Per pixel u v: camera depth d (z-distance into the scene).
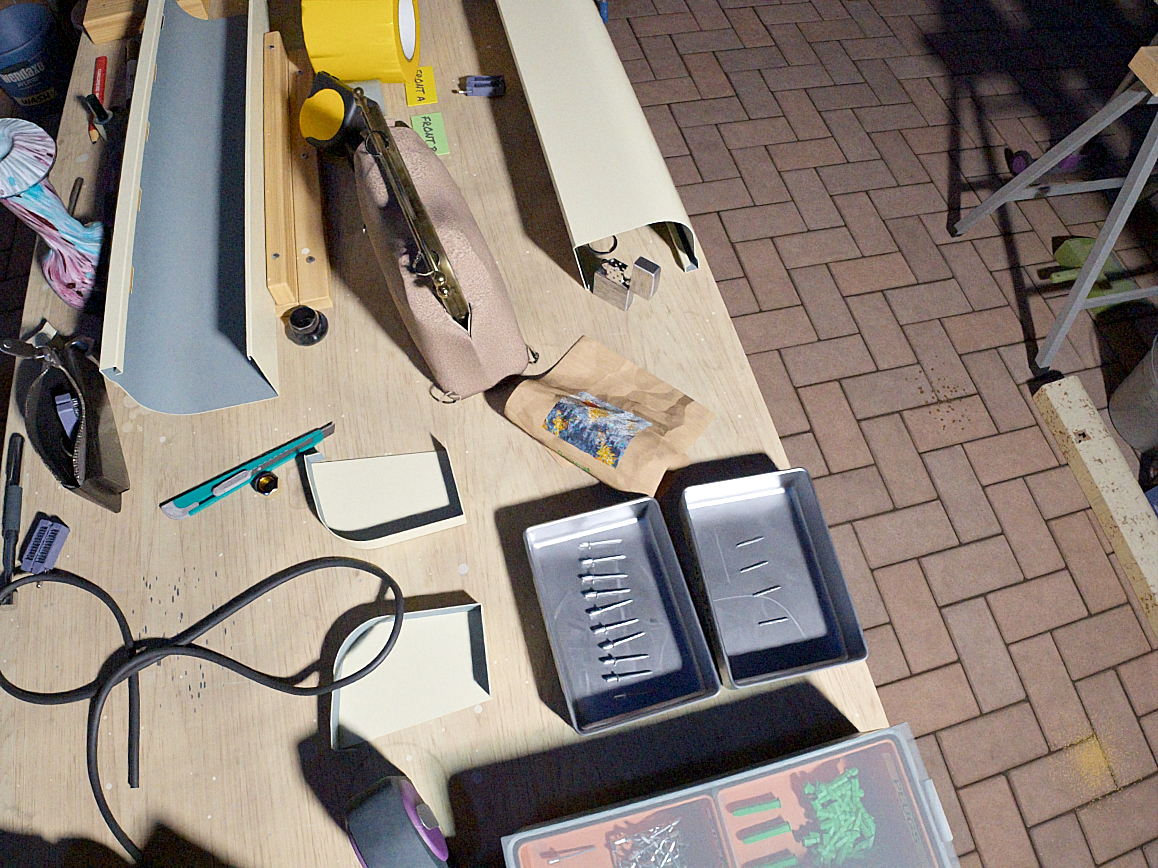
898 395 1.683
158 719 0.508
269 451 0.610
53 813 0.473
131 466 0.599
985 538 1.532
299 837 0.478
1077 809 1.280
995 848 1.247
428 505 0.591
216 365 0.626
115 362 0.522
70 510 0.578
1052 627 1.442
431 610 0.534
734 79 2.183
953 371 1.720
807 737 0.519
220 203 0.713
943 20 2.399
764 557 0.577
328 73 0.733
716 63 2.217
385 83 0.827
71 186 0.746
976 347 1.754
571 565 0.570
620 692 0.527
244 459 0.605
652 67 2.197
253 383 0.619
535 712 0.523
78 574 0.554
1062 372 1.733
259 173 0.681
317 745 0.506
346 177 0.756
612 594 0.560
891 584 1.476
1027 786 1.296
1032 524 1.544
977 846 1.251
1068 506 1.566
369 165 0.563
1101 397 1.702
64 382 0.598
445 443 0.596
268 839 0.476
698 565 0.545
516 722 0.519
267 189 0.684
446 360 0.578
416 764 0.503
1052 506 1.565
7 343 0.544
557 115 0.705
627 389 0.644
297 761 0.500
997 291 1.840
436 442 0.618
